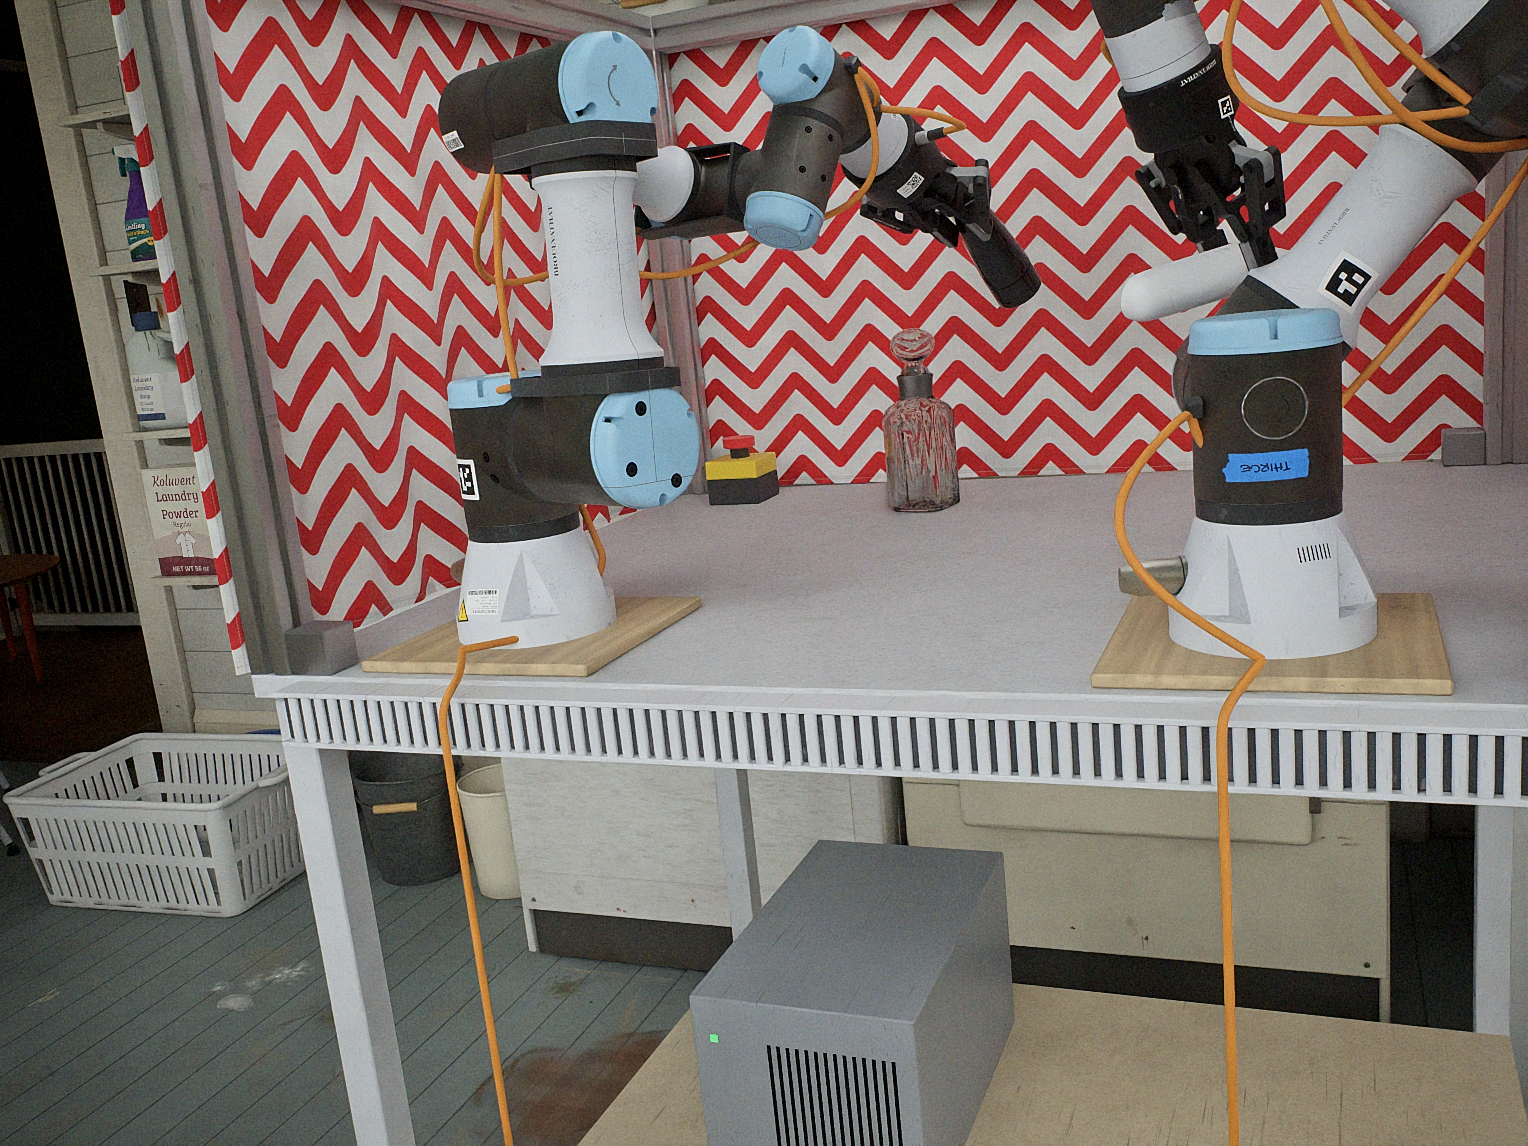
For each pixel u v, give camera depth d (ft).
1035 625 3.302
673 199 3.693
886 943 4.761
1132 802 6.384
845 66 3.593
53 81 10.888
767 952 4.784
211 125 3.336
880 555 4.277
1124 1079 5.087
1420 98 2.947
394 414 4.200
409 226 4.270
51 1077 7.338
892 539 4.505
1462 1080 4.877
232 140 3.605
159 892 9.193
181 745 10.435
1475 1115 4.683
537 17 4.692
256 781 9.139
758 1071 4.517
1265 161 3.112
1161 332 5.155
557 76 3.000
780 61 3.559
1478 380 4.810
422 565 4.358
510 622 3.451
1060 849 6.690
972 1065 4.909
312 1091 6.945
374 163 4.159
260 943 8.677
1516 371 4.608
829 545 4.514
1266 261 3.310
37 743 13.618
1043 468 5.469
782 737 2.936
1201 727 2.593
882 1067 4.329
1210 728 2.577
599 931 7.806
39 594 19.450
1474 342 4.790
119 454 11.556
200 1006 7.944
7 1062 7.541
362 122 4.108
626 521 5.395
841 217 5.525
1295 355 2.679
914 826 6.951
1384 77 4.686
